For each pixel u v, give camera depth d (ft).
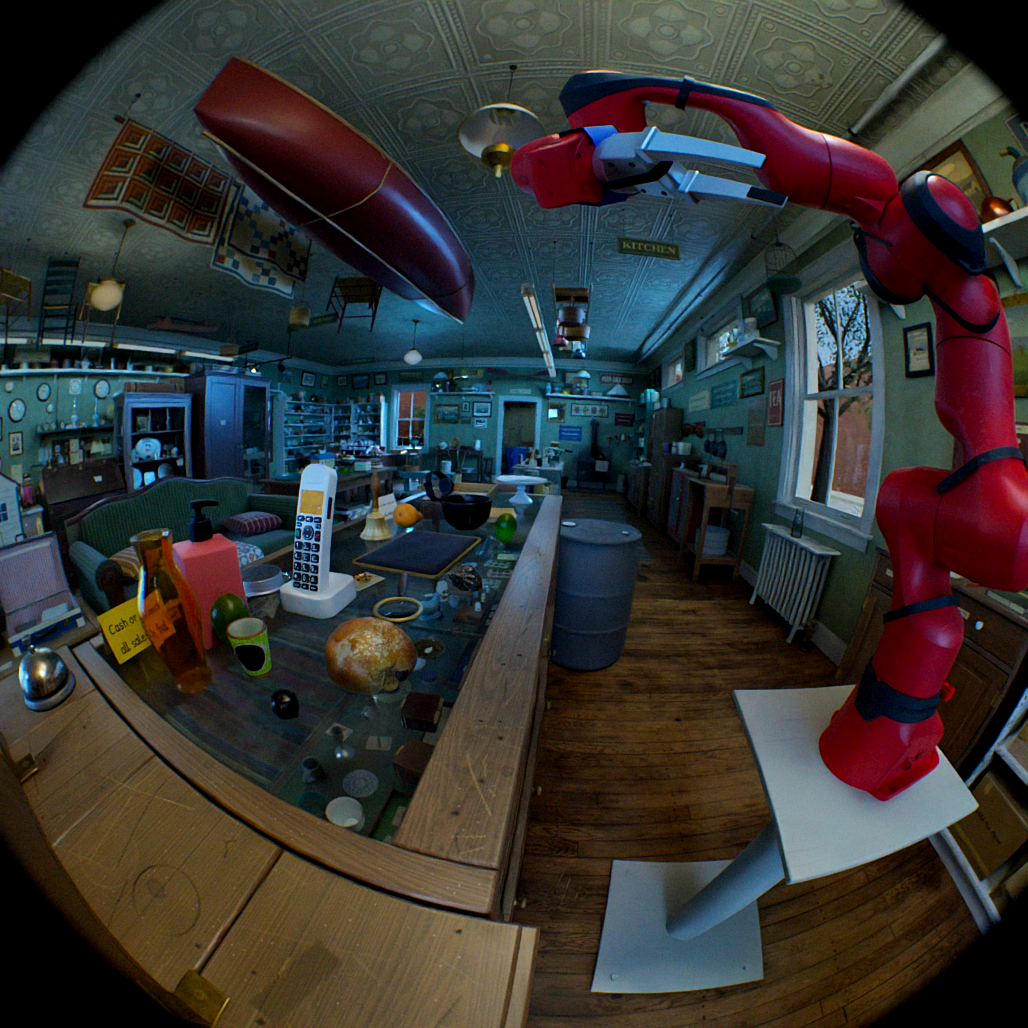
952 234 0.309
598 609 5.282
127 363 9.106
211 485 6.561
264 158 2.341
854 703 0.898
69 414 6.468
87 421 7.644
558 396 26.836
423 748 1.504
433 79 2.747
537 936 0.318
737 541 10.625
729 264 8.009
